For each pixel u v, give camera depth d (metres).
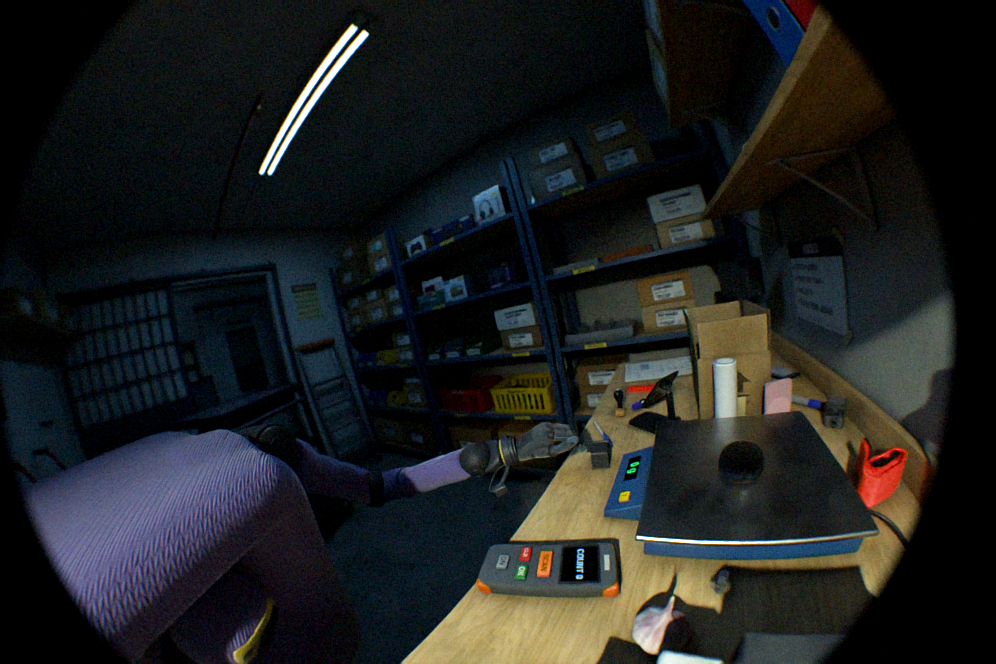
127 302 1.292
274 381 3.289
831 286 0.350
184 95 0.650
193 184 1.223
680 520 0.266
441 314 2.527
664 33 0.343
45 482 0.102
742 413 0.476
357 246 2.535
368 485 0.594
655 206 1.122
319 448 1.690
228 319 2.899
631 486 0.390
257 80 0.794
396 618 0.917
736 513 0.233
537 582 0.271
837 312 0.340
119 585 0.074
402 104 1.312
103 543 0.089
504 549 0.340
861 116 0.107
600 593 0.242
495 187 1.582
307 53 0.773
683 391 0.712
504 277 1.853
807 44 0.069
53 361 0.788
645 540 0.264
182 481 0.200
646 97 1.220
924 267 0.105
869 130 0.123
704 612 0.172
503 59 1.097
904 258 0.139
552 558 0.303
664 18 0.303
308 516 0.306
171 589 0.108
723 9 0.239
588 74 1.250
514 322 1.687
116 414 1.145
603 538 0.339
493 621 0.249
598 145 1.181
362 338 3.012
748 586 0.171
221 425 1.036
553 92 1.417
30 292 0.474
